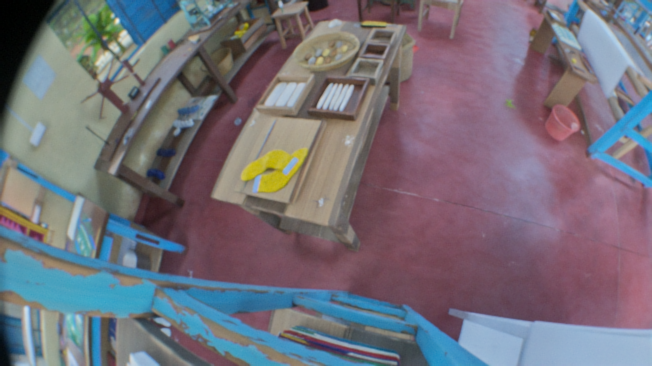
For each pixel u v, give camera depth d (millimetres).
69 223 623
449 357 231
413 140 1651
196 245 1422
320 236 1248
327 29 1072
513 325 586
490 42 2082
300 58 980
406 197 1528
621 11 2509
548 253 1429
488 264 1411
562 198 1546
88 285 74
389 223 1479
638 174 1465
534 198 1540
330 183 787
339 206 765
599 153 1499
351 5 2314
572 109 1831
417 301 1351
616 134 1262
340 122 860
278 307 441
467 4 2399
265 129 814
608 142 1377
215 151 1645
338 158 814
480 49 2023
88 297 73
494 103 1783
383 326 498
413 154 1617
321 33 1060
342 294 1096
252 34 1862
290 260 1409
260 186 739
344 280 1381
